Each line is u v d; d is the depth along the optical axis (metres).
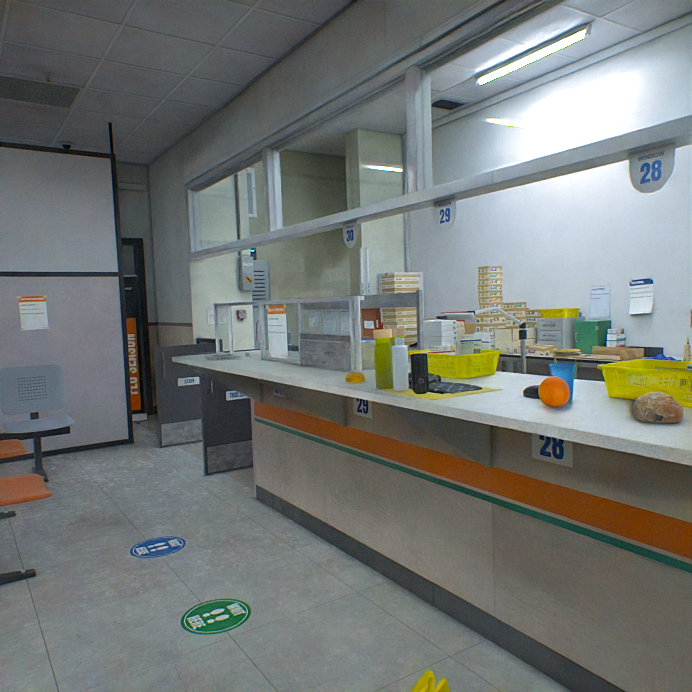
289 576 2.899
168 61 4.374
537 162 2.566
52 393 5.068
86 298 5.673
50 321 5.518
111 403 5.830
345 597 2.674
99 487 4.492
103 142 6.397
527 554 2.126
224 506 3.948
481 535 2.308
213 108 5.397
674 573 1.694
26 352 5.426
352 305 2.498
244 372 2.799
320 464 3.314
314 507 3.404
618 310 5.515
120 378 5.865
